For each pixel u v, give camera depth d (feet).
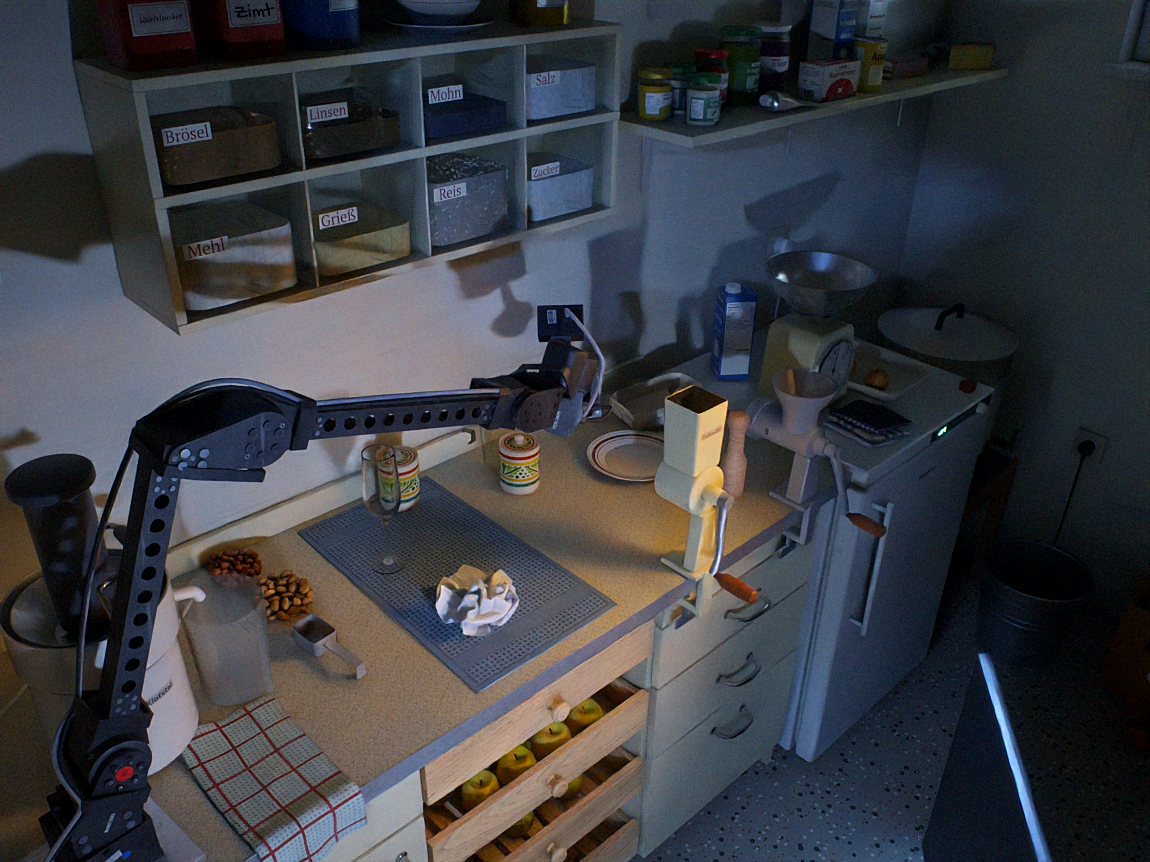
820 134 7.982
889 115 8.620
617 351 7.195
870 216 9.041
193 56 3.896
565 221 5.461
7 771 4.069
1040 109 8.364
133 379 4.702
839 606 6.848
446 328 5.967
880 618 7.460
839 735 7.814
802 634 7.199
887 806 7.441
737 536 5.650
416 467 5.703
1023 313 9.076
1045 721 8.225
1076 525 9.381
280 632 4.861
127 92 3.678
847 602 6.864
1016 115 8.528
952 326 8.508
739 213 7.610
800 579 6.730
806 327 6.728
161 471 3.106
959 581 9.863
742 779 7.645
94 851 3.459
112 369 4.611
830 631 6.983
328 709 4.423
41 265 4.218
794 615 6.886
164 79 3.698
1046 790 7.592
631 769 6.096
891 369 7.600
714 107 5.915
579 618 4.989
